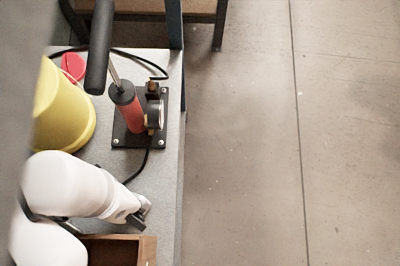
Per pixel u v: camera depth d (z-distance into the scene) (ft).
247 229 4.114
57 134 2.181
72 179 1.177
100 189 1.402
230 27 4.985
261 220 4.150
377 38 4.978
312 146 4.452
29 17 0.241
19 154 0.232
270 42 4.921
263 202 4.217
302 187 4.284
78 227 2.321
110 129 2.570
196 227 4.110
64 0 3.976
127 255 2.280
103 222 2.361
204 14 4.219
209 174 4.311
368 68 4.823
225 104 4.609
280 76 4.756
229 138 4.463
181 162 3.948
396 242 4.103
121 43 4.866
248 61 4.818
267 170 4.342
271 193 4.253
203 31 4.955
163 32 4.936
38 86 0.257
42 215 1.248
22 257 1.097
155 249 2.259
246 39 4.928
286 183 4.296
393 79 4.778
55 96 1.941
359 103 4.654
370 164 4.394
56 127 2.111
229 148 4.421
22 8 0.231
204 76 4.732
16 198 0.229
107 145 2.531
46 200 1.151
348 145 4.467
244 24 5.006
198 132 4.480
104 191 1.450
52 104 1.937
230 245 4.054
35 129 2.012
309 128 4.528
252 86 4.700
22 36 0.232
